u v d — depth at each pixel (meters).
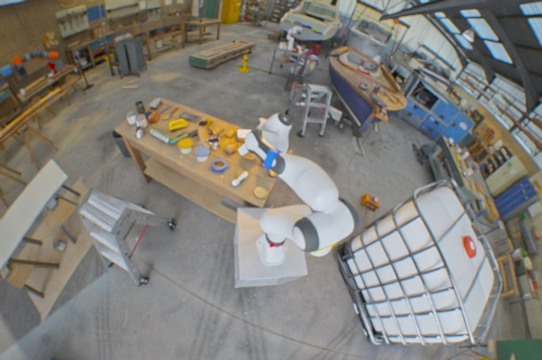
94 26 2.837
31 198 0.862
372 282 1.429
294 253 1.105
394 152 3.513
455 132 4.101
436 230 0.950
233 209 1.776
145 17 4.250
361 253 1.548
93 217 0.915
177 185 1.787
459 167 2.482
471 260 0.871
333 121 3.546
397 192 2.796
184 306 1.373
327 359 1.302
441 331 0.721
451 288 0.727
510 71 3.268
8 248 0.577
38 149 1.712
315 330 1.463
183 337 1.215
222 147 1.387
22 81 1.753
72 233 1.366
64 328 0.833
